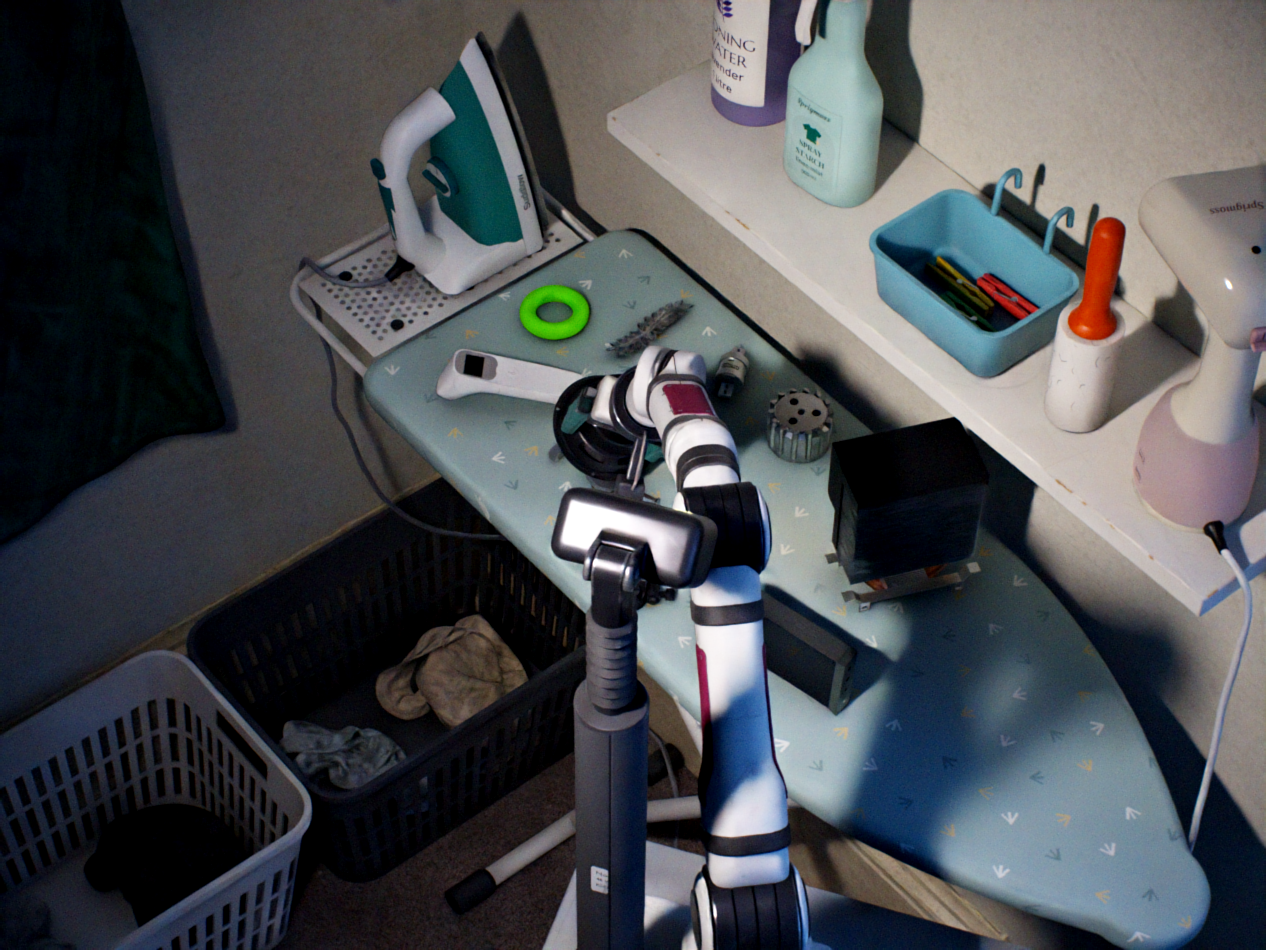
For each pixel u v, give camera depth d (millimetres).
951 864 2342
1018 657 2487
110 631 3241
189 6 2714
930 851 2349
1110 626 2561
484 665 3451
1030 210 2344
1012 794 2388
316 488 3338
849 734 2429
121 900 3308
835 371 2732
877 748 2419
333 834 3218
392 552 3439
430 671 3447
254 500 3271
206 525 3239
